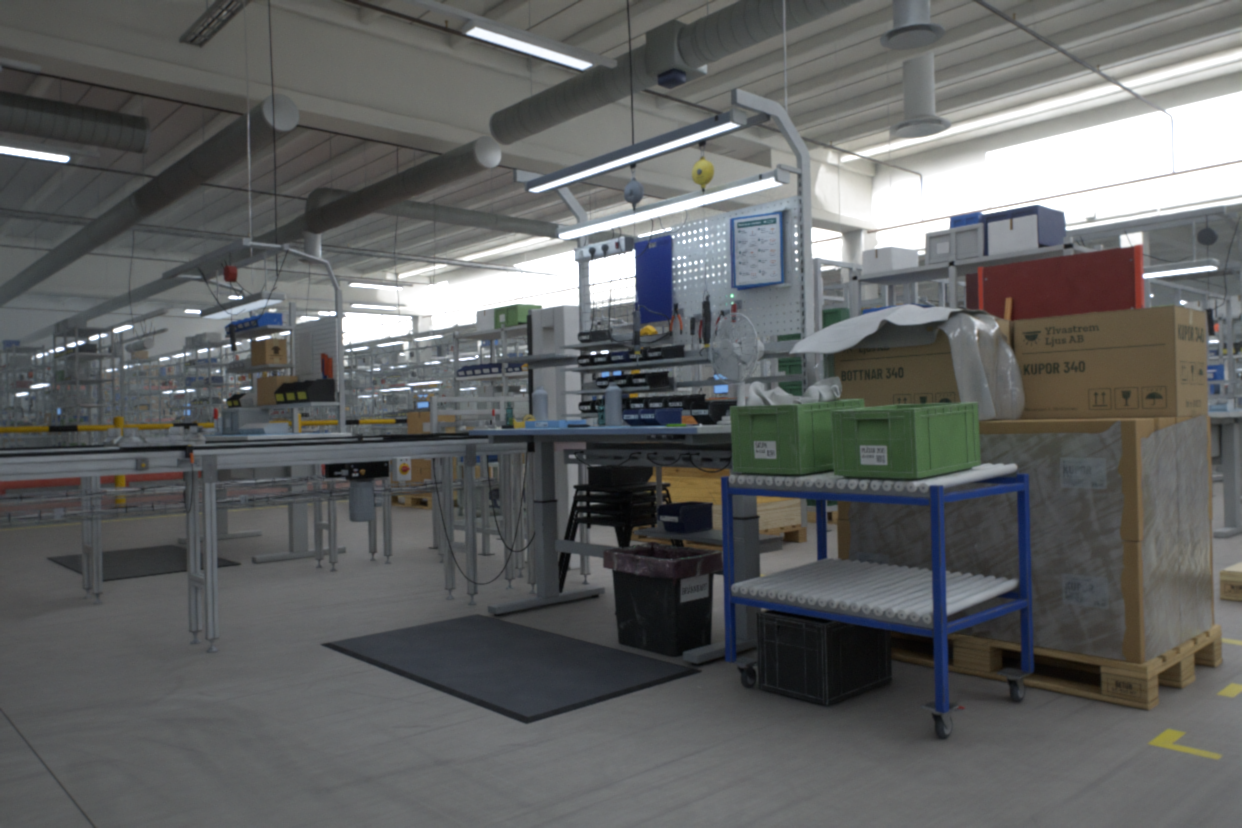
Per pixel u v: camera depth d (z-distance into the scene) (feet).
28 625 15.553
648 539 24.027
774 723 9.691
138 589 18.803
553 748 9.114
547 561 16.009
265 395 25.214
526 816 7.564
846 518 12.578
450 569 16.917
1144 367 10.983
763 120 12.843
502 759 8.852
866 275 21.257
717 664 12.046
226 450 13.553
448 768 8.656
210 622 13.356
